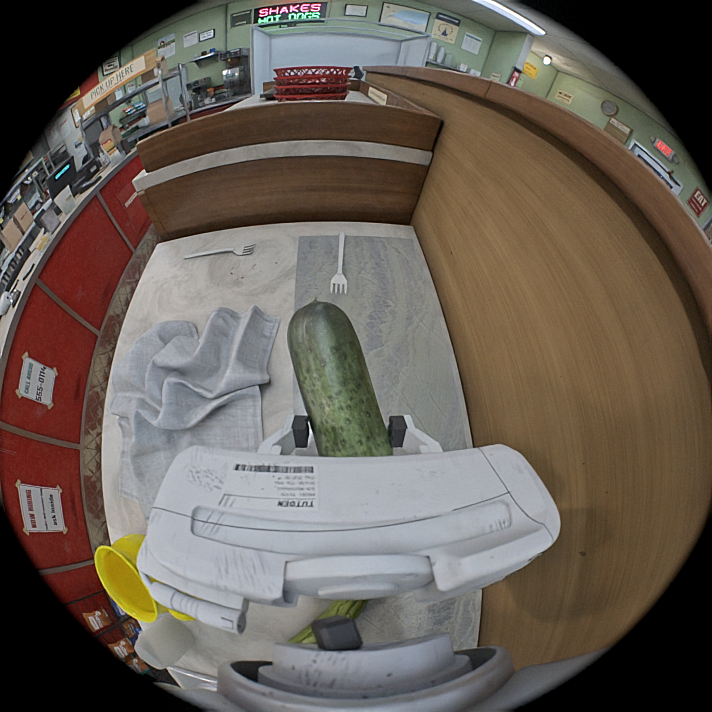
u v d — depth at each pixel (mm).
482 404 267
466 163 230
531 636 76
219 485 88
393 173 340
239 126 217
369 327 327
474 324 279
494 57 1020
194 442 230
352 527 80
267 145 262
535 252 165
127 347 267
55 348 474
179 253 349
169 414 207
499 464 106
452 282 323
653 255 55
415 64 980
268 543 69
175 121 1673
